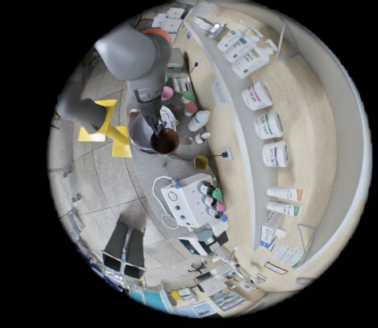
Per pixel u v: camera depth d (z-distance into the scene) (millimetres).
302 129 211
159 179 547
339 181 72
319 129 150
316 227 142
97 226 453
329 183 131
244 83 256
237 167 573
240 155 524
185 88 638
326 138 133
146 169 506
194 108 608
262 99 195
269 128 214
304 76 111
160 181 549
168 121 479
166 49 80
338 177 82
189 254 1376
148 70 91
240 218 688
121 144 974
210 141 747
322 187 160
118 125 935
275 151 228
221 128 591
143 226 1037
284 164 215
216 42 214
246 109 238
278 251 333
